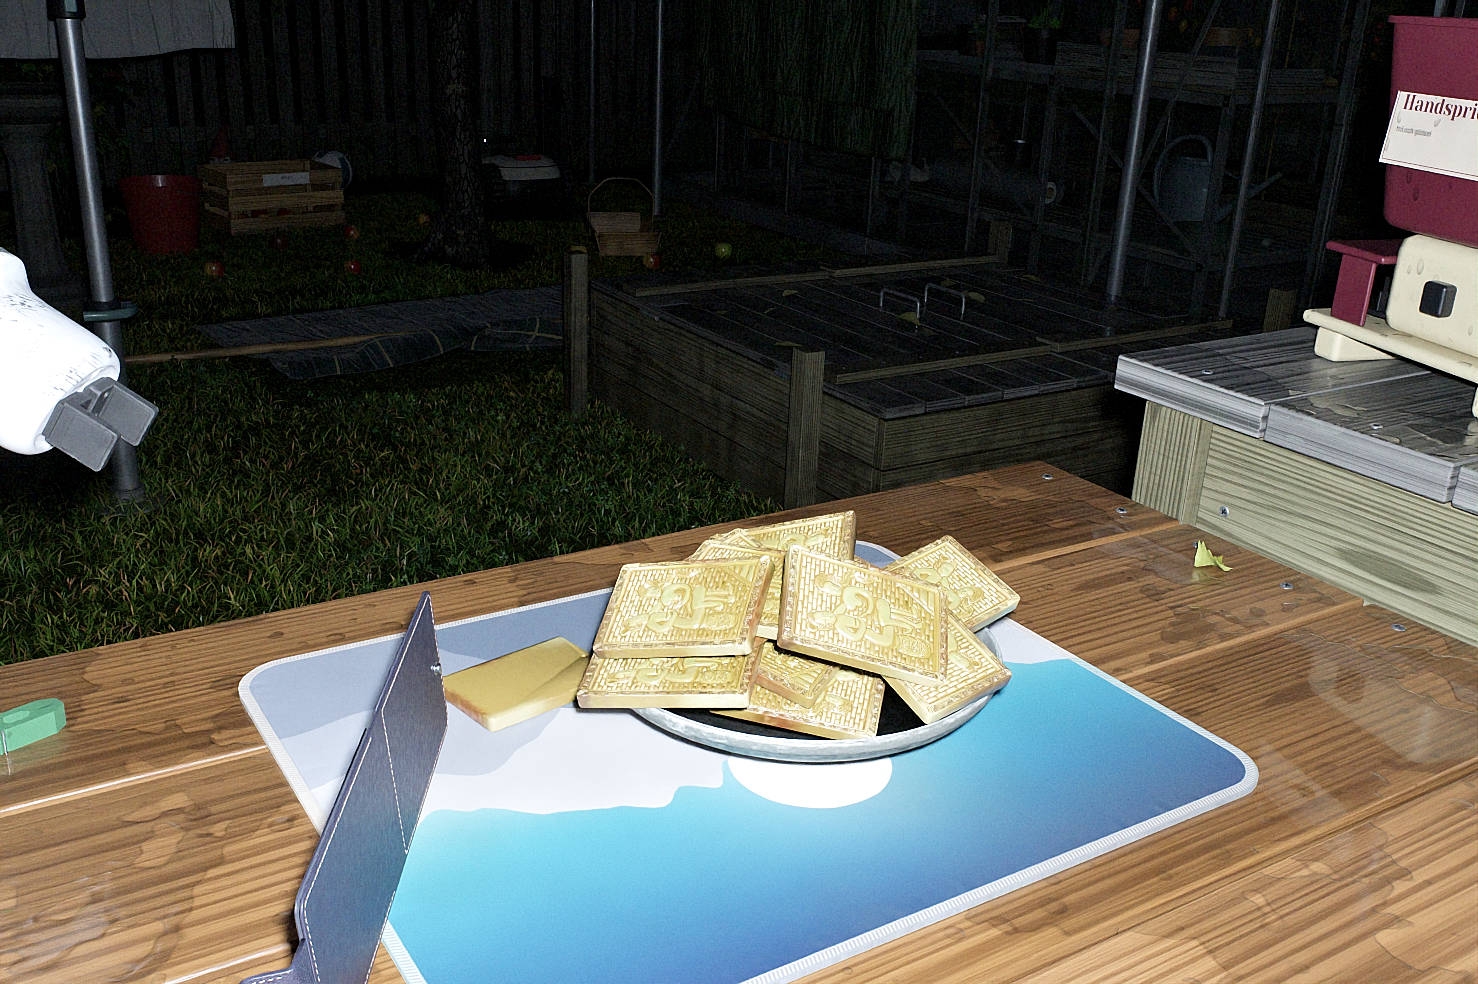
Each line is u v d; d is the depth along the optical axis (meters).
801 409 2.603
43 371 0.546
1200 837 0.528
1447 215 0.824
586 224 5.625
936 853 0.507
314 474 3.061
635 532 2.829
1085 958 0.460
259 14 6.308
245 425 3.315
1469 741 0.604
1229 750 0.584
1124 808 0.540
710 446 3.156
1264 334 0.998
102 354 0.575
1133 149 3.923
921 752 0.572
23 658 2.198
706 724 0.573
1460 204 0.813
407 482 3.041
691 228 6.096
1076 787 0.552
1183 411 0.889
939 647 0.540
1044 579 0.748
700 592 0.553
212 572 2.517
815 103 5.238
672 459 3.196
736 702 0.526
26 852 0.489
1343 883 0.504
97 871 0.481
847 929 0.465
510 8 6.921
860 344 3.018
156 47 3.357
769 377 2.903
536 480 3.086
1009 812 0.534
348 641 0.648
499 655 0.636
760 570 0.548
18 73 5.167
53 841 0.496
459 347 4.051
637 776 0.547
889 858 0.503
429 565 2.570
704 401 3.146
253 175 5.462
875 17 4.742
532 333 4.079
